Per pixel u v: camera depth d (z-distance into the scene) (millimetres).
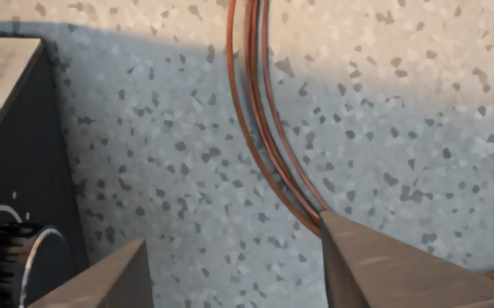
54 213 296
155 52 290
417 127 281
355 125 285
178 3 282
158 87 295
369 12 269
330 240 157
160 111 298
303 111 287
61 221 300
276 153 293
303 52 279
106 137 307
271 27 278
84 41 294
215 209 309
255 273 316
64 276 271
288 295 317
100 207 319
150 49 290
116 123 304
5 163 269
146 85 296
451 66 271
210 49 286
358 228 155
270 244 310
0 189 267
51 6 292
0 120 266
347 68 278
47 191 291
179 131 300
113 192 315
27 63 280
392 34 271
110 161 311
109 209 319
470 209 288
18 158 275
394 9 267
